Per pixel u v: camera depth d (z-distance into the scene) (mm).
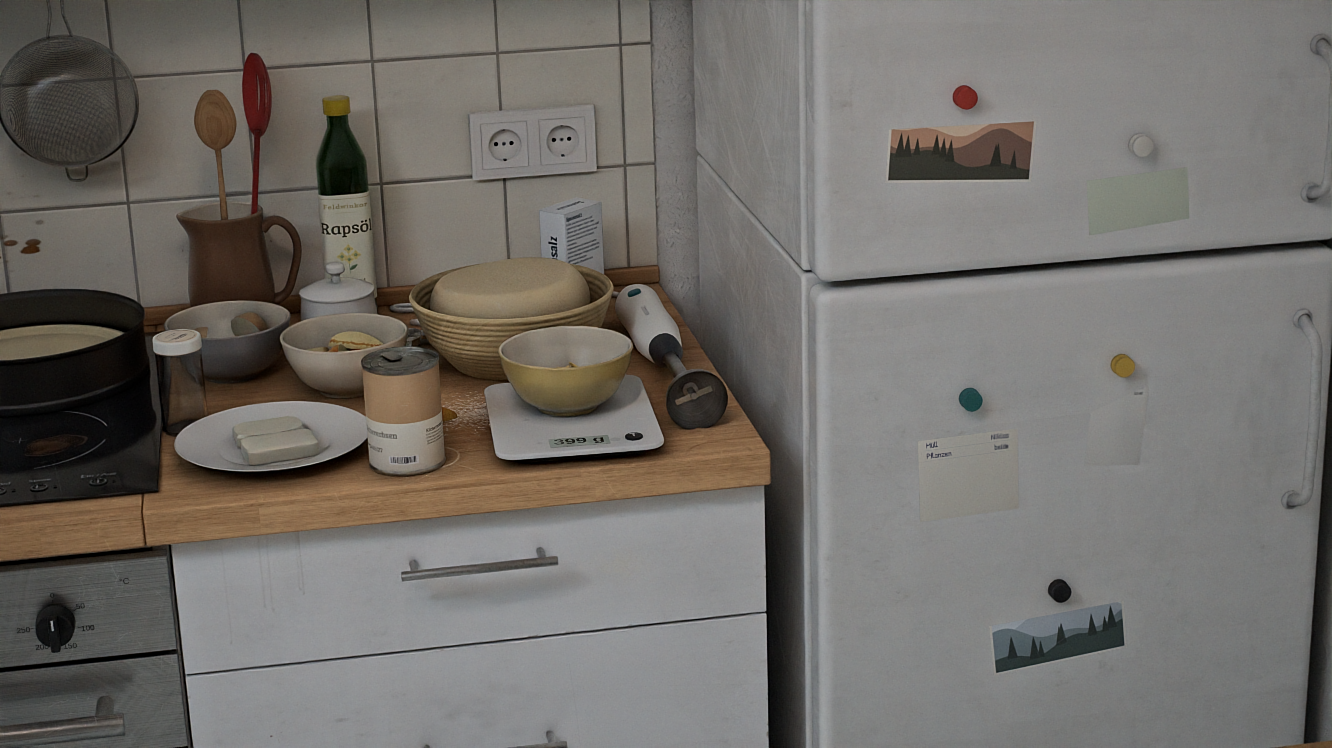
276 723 2294
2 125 2604
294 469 2268
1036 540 2343
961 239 2222
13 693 2231
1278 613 2426
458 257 2791
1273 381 2336
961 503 2313
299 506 2203
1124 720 2433
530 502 2247
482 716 2335
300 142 2710
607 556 2304
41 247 2692
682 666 2359
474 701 2327
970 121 2185
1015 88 2182
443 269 2793
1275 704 2462
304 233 2746
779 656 2545
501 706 2335
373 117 2717
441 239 2780
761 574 2342
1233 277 2290
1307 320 2306
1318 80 2239
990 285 2245
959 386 2272
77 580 2206
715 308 2732
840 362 2239
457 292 2483
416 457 2236
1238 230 2274
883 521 2304
